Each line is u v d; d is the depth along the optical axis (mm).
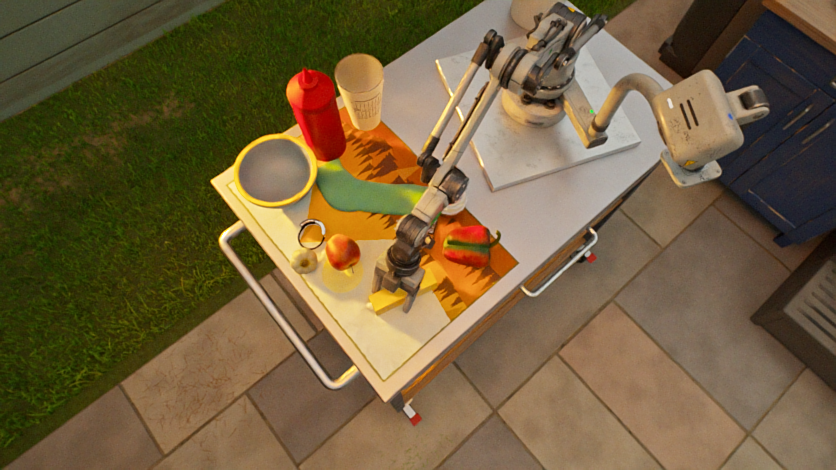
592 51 1160
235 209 988
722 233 1978
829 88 1445
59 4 1902
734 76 1650
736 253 1948
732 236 1974
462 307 926
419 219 783
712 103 551
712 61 2071
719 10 1930
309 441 1657
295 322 1802
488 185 1023
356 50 2257
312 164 953
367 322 911
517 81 739
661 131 594
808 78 1472
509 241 978
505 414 1705
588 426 1698
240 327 1790
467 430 1682
